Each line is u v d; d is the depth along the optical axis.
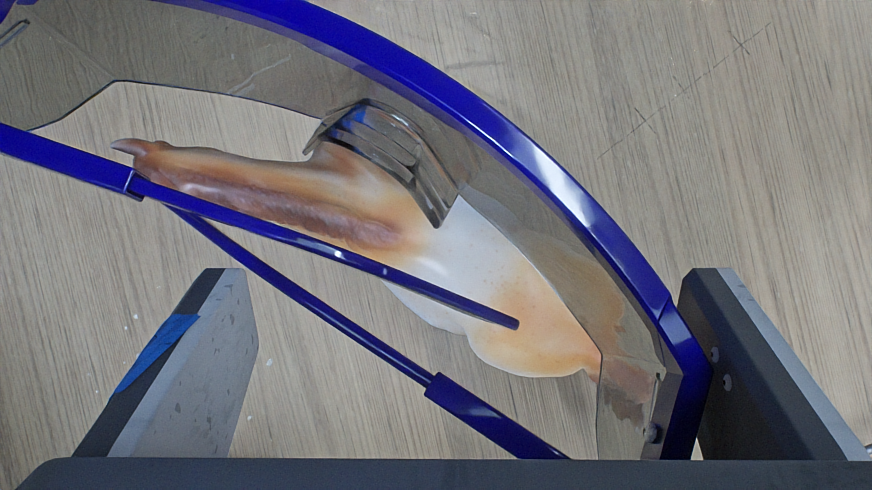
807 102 0.368
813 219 0.371
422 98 0.111
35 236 0.380
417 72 0.110
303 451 0.383
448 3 0.370
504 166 0.115
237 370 0.132
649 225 0.373
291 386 0.381
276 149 0.375
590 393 0.378
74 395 0.384
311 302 0.126
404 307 0.378
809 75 0.368
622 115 0.371
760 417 0.099
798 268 0.373
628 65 0.369
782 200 0.371
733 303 0.121
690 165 0.371
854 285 0.372
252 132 0.375
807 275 0.373
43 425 0.385
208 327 0.117
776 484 0.071
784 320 0.374
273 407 0.382
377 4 0.370
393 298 0.378
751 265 0.373
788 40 0.367
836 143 0.369
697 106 0.370
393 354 0.125
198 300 0.124
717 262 0.373
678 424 0.117
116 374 0.383
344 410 0.381
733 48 0.368
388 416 0.381
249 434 0.383
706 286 0.127
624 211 0.373
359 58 0.110
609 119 0.371
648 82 0.370
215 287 0.128
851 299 0.373
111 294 0.381
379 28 0.371
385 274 0.131
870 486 0.070
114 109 0.376
